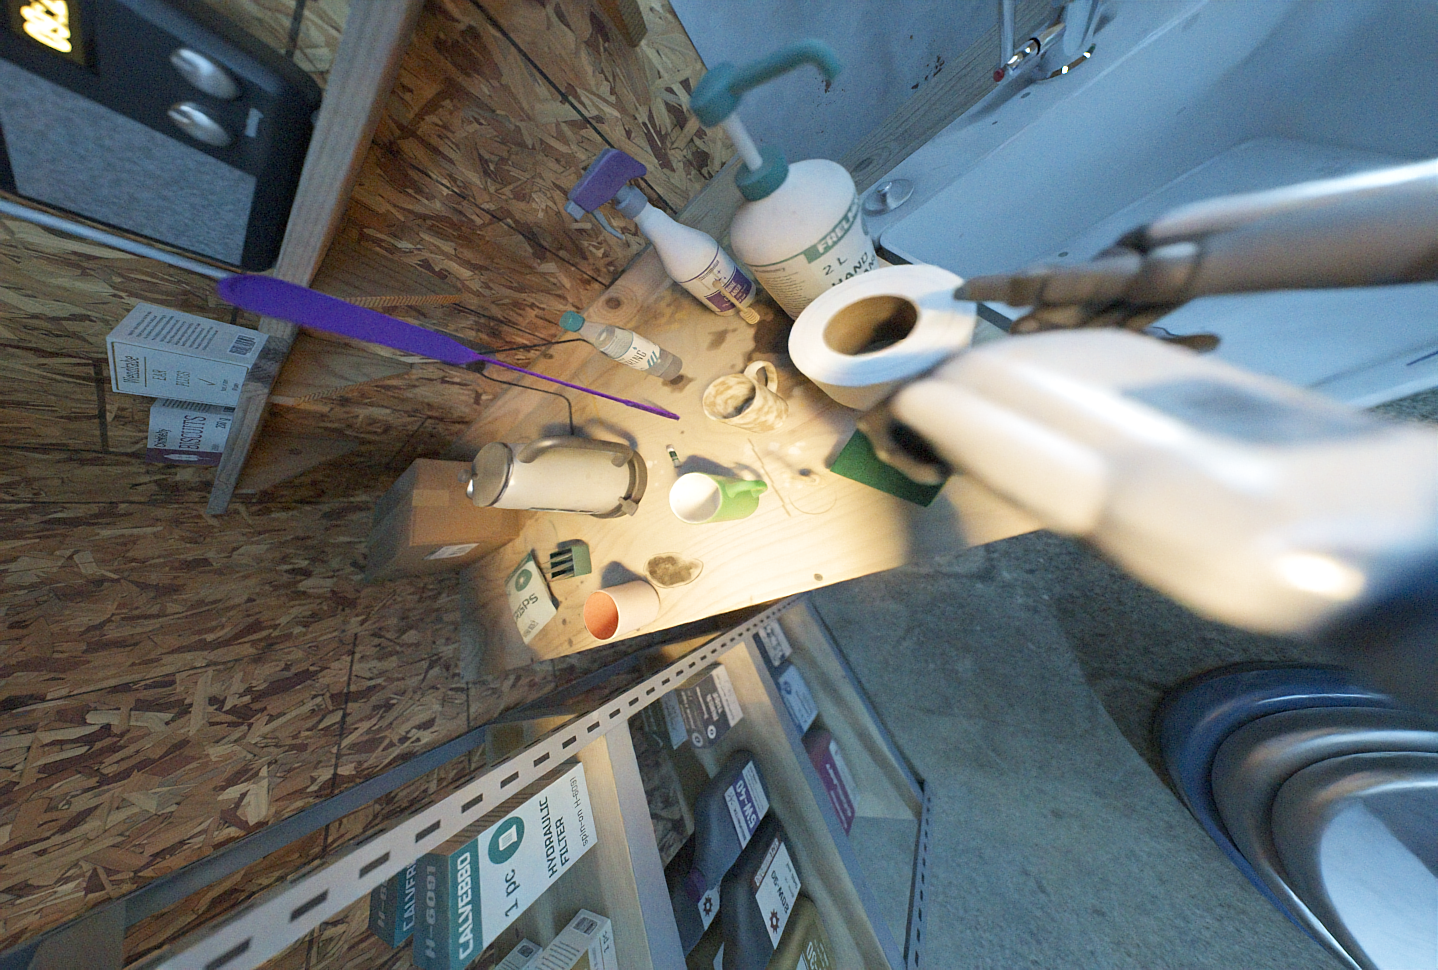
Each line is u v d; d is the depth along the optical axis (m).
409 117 0.377
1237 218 0.150
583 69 0.383
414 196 0.440
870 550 0.346
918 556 0.321
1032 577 0.885
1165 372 0.111
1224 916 0.629
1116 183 0.501
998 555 0.934
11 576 0.509
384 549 0.702
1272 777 0.530
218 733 0.535
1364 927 0.438
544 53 0.364
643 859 0.417
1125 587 0.791
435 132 0.393
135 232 0.316
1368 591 0.063
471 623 0.805
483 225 0.493
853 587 1.125
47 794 0.431
